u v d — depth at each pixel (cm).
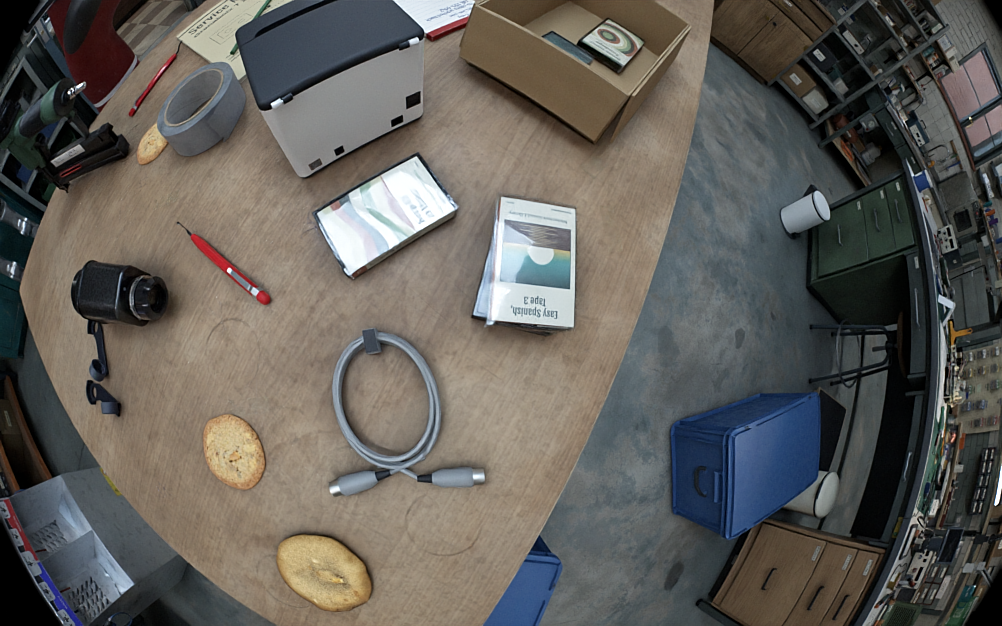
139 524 49.0
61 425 50.4
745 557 99.4
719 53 185.5
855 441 145.0
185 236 24.0
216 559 18.2
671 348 122.6
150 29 95.4
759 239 147.3
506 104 34.1
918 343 66.9
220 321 23.8
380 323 27.1
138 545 41.4
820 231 145.9
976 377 84.4
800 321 144.8
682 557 106.4
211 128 24.1
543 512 26.6
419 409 26.4
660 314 124.4
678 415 118.0
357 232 26.7
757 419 92.5
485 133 32.8
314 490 23.0
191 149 24.3
